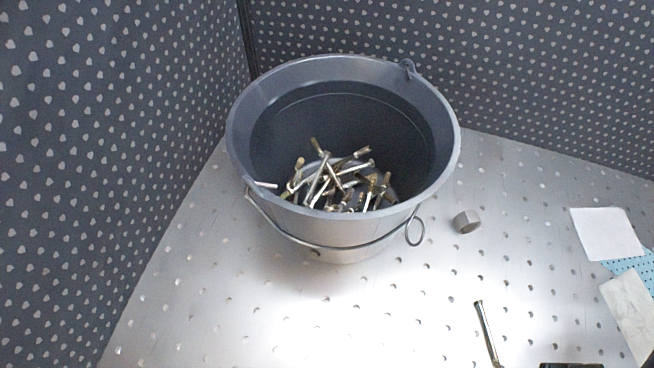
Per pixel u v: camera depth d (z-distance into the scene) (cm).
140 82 41.2
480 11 49.9
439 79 64.4
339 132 60.7
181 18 45.6
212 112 63.3
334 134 61.0
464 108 68.3
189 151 58.5
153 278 50.5
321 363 43.5
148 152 46.9
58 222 32.0
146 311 46.9
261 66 74.6
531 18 47.4
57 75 27.8
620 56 45.7
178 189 57.6
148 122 45.3
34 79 25.2
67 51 28.2
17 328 27.0
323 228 39.5
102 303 41.4
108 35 33.1
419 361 43.5
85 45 30.3
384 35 59.9
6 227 25.1
